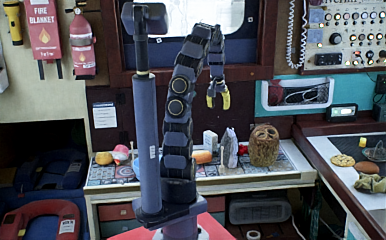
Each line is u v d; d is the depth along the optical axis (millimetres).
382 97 1977
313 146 1771
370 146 1828
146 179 1100
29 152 2645
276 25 1789
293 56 1866
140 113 1035
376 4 1804
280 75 1889
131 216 1816
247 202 1862
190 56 1140
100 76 1808
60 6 1689
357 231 1420
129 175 1728
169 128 1159
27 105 1820
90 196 1633
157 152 1088
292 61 1874
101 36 1747
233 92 1880
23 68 1761
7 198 2258
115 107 1848
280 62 1870
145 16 964
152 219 1135
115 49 1754
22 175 2268
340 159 1706
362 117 2004
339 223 2222
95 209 1764
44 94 1810
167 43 1822
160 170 1190
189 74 1136
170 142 1163
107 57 1763
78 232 1923
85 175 2446
